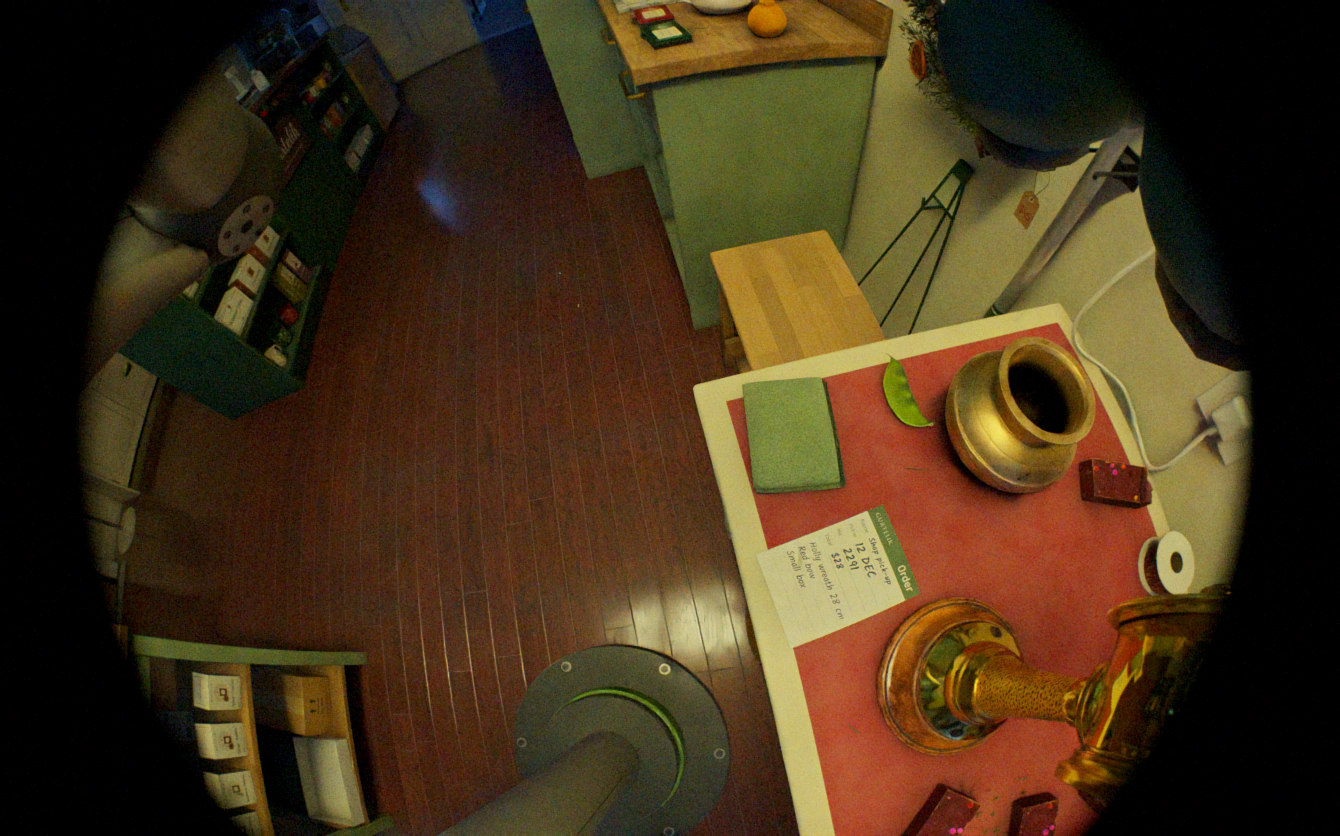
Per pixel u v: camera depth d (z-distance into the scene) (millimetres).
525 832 397
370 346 1641
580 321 1501
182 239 137
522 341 1507
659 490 1228
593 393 1380
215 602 1286
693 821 833
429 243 1843
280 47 1463
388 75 2787
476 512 1281
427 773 978
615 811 793
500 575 1195
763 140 832
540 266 1642
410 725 1042
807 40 631
